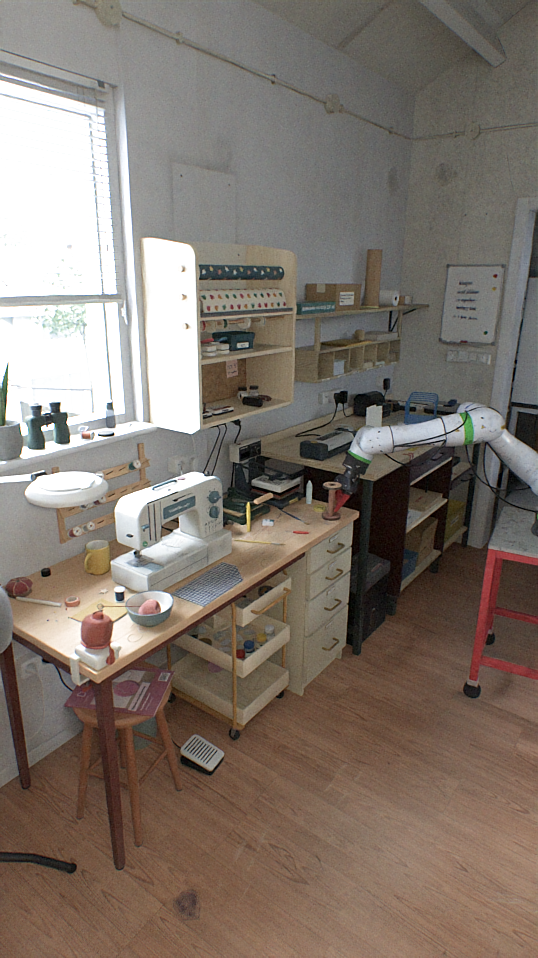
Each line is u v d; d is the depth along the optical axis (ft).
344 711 7.978
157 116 6.644
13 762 6.847
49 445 6.353
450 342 11.852
